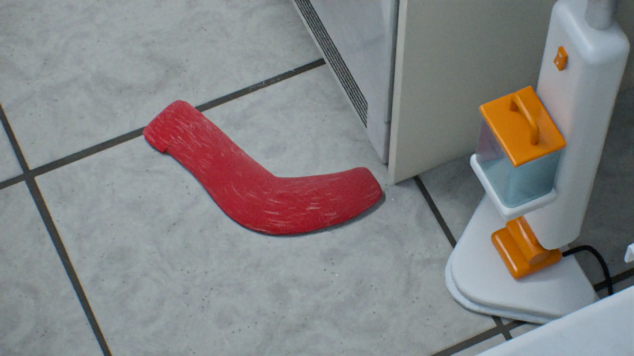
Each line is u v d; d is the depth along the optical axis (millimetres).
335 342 2196
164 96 2375
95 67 2395
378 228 2281
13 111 2355
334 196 2285
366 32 2140
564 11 1828
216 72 2397
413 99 2152
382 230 2280
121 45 2415
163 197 2295
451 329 2211
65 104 2363
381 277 2245
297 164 2327
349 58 2258
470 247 2236
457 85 2174
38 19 2433
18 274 2232
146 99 2372
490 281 2212
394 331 2207
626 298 1292
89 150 2330
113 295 2220
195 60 2406
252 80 2393
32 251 2249
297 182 2295
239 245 2262
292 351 2188
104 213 2281
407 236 2277
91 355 2177
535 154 1923
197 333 2196
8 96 2367
